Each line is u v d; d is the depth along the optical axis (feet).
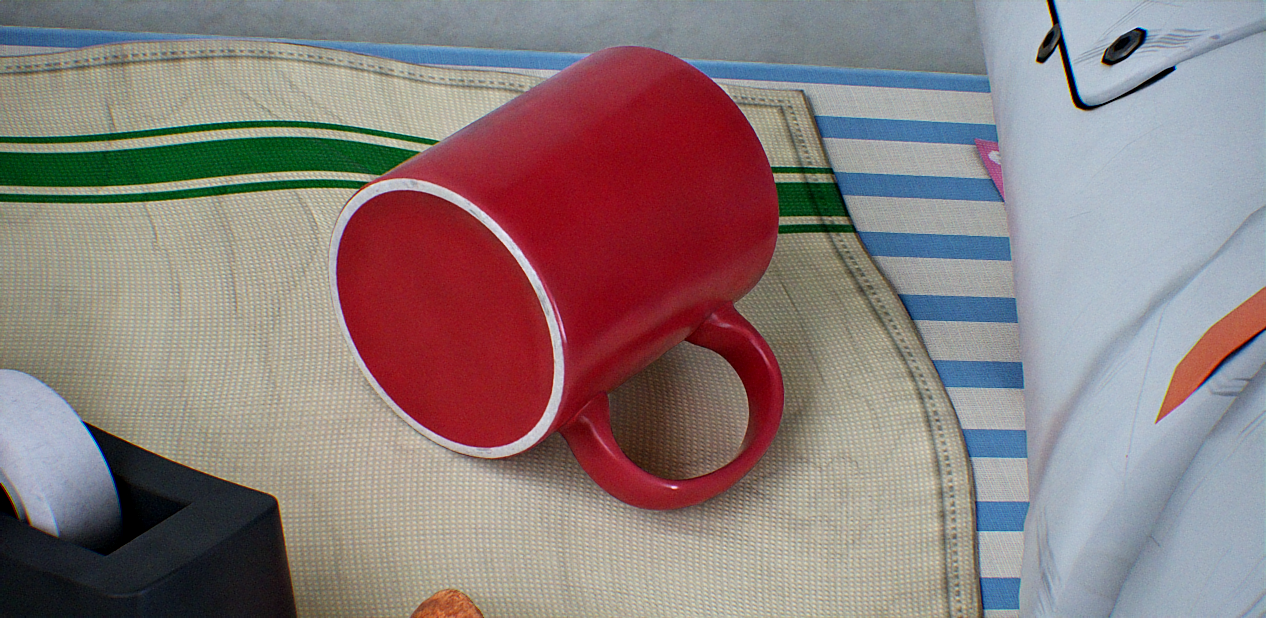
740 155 2.586
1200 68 0.731
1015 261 0.788
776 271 2.852
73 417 2.195
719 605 2.471
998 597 2.548
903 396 2.728
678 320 2.550
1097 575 0.606
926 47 3.460
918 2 3.415
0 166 2.743
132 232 2.706
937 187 3.022
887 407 2.713
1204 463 0.561
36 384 2.208
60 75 2.871
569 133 2.499
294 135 2.873
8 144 2.772
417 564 2.438
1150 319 0.628
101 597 2.061
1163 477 0.594
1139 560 0.579
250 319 2.642
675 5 3.352
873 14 3.414
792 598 2.495
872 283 2.856
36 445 2.166
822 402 2.708
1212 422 0.588
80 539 2.185
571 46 3.362
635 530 2.524
